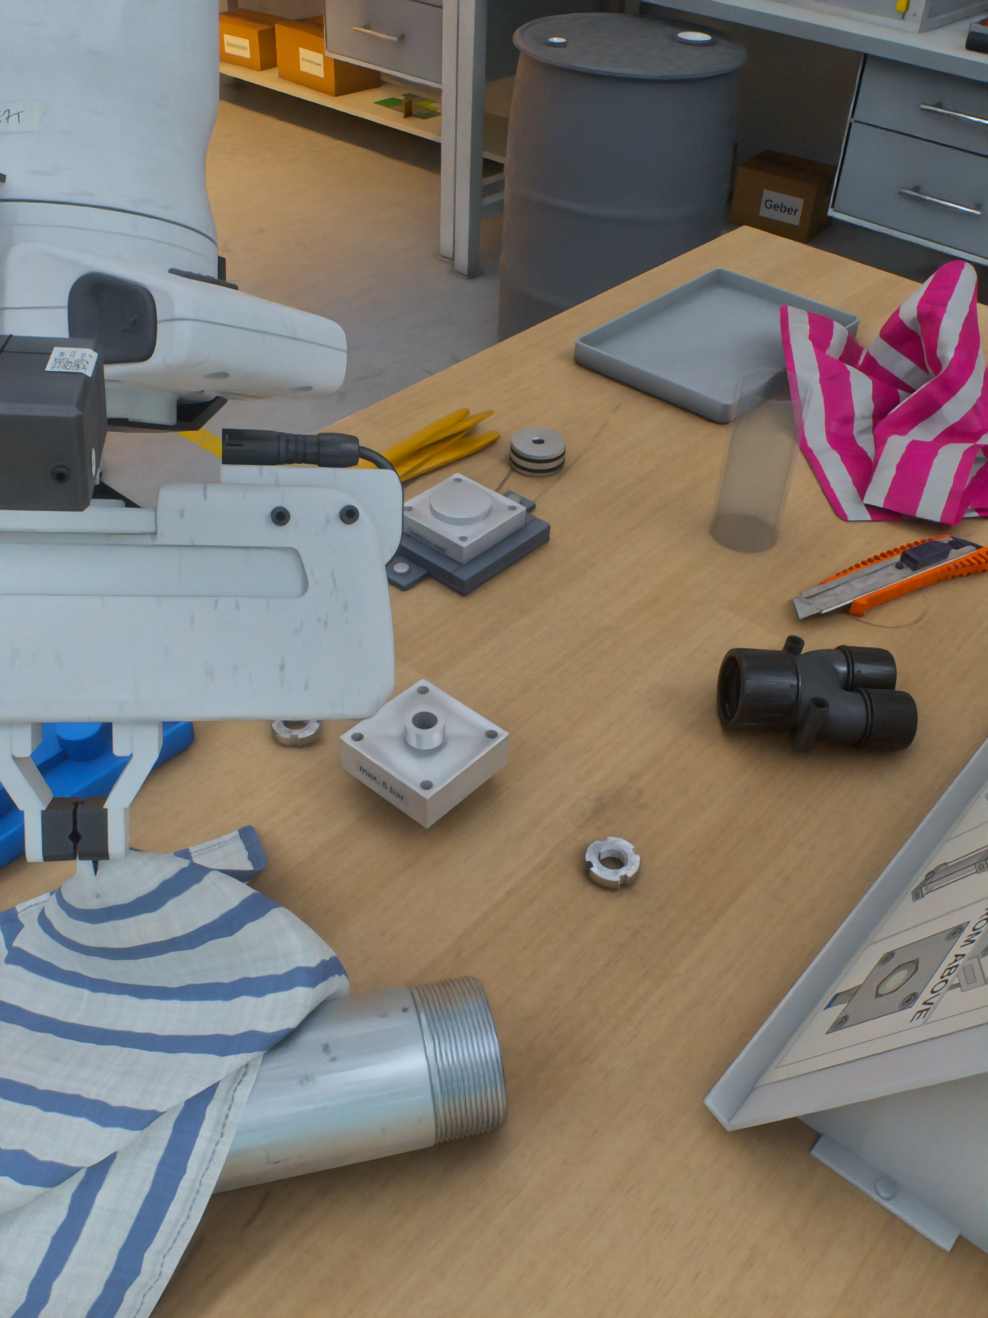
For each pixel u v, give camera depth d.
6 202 0.309
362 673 0.370
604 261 2.361
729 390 0.927
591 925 0.538
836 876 0.565
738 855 0.573
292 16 4.190
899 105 2.213
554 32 2.321
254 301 0.305
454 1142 0.457
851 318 1.007
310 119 4.159
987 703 0.664
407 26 2.959
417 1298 0.412
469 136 2.921
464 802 0.591
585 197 2.288
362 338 2.863
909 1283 0.422
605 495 0.810
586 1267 0.423
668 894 0.553
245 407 2.586
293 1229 0.429
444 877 0.555
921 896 0.516
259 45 3.918
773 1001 0.511
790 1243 0.432
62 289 0.304
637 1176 0.449
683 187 2.287
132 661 0.354
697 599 0.726
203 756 0.608
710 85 2.201
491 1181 0.446
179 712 0.360
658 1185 0.447
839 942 0.516
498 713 0.641
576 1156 0.455
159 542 0.352
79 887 0.377
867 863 0.572
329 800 0.589
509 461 0.838
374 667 0.370
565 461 0.841
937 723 0.650
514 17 3.011
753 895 0.555
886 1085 0.379
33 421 0.224
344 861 0.560
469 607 0.710
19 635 0.346
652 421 0.890
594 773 0.610
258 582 0.362
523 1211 0.437
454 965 0.518
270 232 3.349
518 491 0.809
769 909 0.549
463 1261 0.423
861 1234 0.435
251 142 3.945
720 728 0.640
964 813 0.577
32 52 0.305
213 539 0.355
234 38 3.959
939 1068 0.360
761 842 0.580
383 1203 0.437
